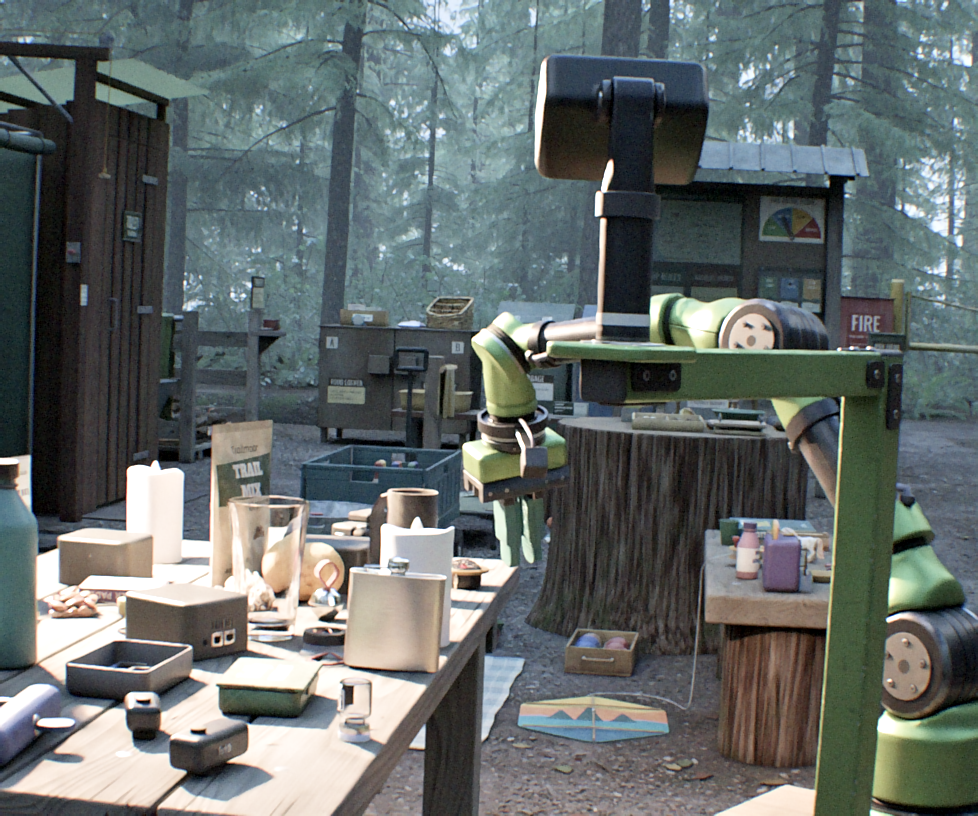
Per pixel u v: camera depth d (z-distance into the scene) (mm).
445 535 1789
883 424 1088
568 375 13414
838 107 22475
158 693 1512
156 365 9569
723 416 6222
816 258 10766
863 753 1110
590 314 13656
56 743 1342
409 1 19656
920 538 1329
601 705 4832
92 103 8138
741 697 4282
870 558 1095
